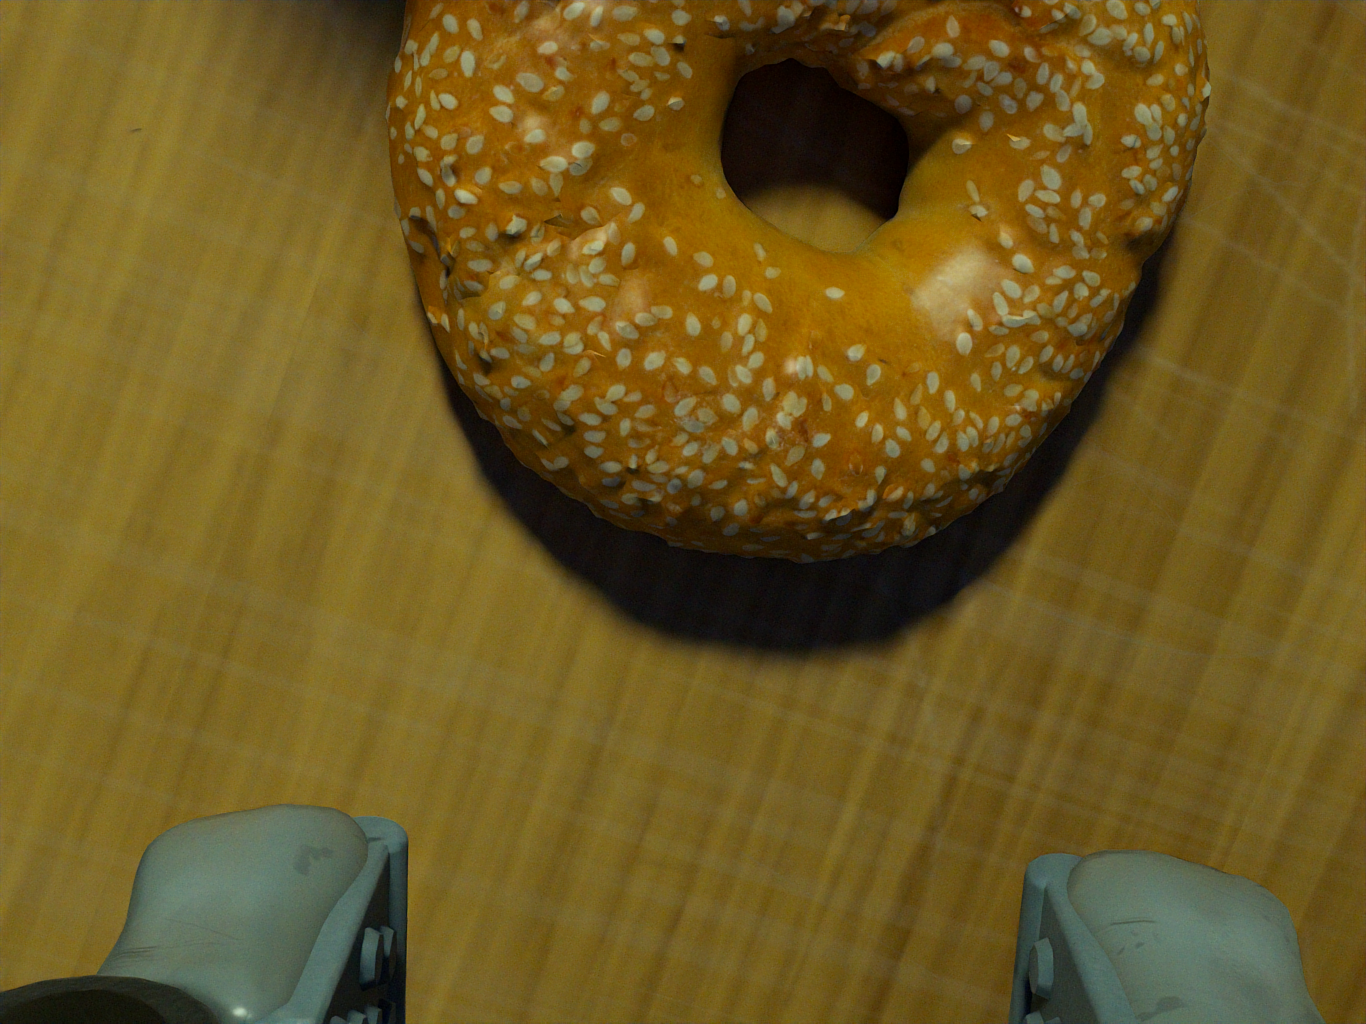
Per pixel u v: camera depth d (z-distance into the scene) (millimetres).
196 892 99
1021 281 215
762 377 207
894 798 248
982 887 252
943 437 214
